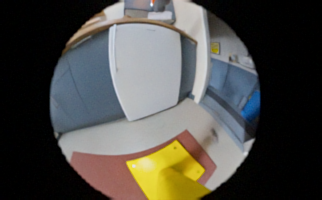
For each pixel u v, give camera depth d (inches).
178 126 20.04
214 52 27.09
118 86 12.80
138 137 17.28
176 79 19.29
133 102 17.26
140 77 14.23
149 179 4.63
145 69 13.56
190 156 9.37
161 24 5.17
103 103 13.71
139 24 4.13
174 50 12.64
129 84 13.95
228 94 32.28
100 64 7.71
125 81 13.04
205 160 5.98
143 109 20.34
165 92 20.39
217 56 26.81
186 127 19.12
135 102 17.57
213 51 27.50
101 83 10.69
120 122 21.94
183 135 16.58
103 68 8.92
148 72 14.34
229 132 8.03
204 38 6.80
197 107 26.92
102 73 9.48
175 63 15.59
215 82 51.45
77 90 5.46
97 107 12.91
